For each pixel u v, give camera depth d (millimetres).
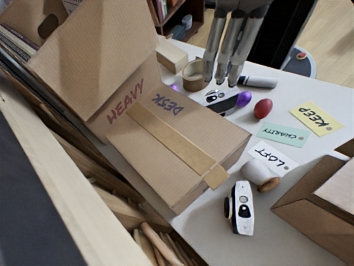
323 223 270
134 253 211
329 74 1143
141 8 394
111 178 653
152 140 404
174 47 608
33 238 75
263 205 395
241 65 322
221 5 280
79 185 257
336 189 239
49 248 78
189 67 566
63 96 395
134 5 383
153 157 387
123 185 752
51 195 121
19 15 508
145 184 518
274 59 932
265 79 474
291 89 464
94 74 408
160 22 1336
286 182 395
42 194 110
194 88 556
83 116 445
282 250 358
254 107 456
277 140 431
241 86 518
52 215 100
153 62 531
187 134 377
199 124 375
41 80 365
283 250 357
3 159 108
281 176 401
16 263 60
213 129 360
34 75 352
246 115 482
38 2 517
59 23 574
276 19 801
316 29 1279
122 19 384
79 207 192
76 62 376
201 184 352
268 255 362
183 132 382
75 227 112
